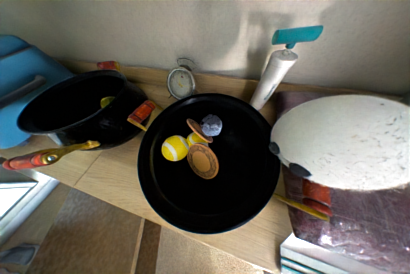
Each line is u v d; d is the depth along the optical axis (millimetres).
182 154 211
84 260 491
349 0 169
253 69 307
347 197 147
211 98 214
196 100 214
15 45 281
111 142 242
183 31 268
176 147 201
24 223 924
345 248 133
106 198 239
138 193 242
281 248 176
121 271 466
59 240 533
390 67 226
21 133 305
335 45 218
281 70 208
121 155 295
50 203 998
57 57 502
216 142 300
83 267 479
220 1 206
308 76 284
